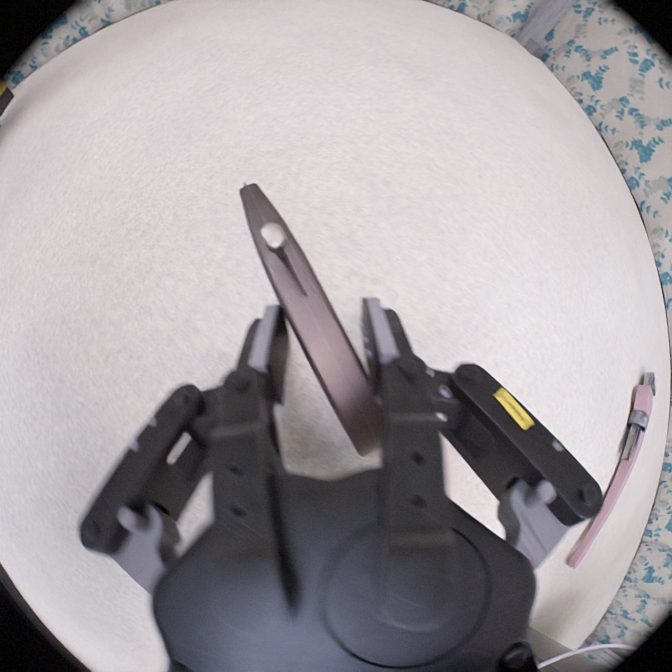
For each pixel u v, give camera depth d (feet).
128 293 0.369
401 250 0.465
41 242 0.319
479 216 0.512
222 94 0.430
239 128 0.431
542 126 0.659
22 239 0.300
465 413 0.235
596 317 0.582
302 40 0.493
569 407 0.526
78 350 0.337
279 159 0.440
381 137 0.487
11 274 0.289
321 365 0.318
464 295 0.482
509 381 0.488
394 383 0.229
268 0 0.507
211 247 0.405
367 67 0.515
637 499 0.655
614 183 0.783
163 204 0.392
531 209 0.556
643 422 0.524
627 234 0.731
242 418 0.203
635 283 0.696
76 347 0.336
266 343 0.282
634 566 0.677
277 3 0.510
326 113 0.470
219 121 0.424
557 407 0.515
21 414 0.277
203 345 0.390
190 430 0.221
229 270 0.408
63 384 0.321
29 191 0.302
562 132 0.701
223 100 0.429
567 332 0.541
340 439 0.417
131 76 0.379
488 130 0.567
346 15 0.554
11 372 0.278
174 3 0.422
